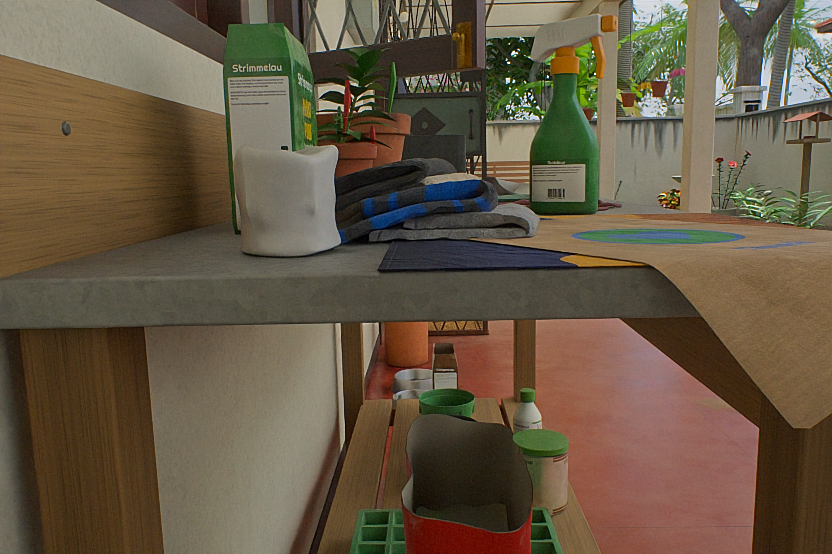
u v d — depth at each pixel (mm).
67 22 516
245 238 472
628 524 1647
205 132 768
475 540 546
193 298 388
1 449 428
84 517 432
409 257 431
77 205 487
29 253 428
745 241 465
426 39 1378
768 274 366
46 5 488
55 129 460
